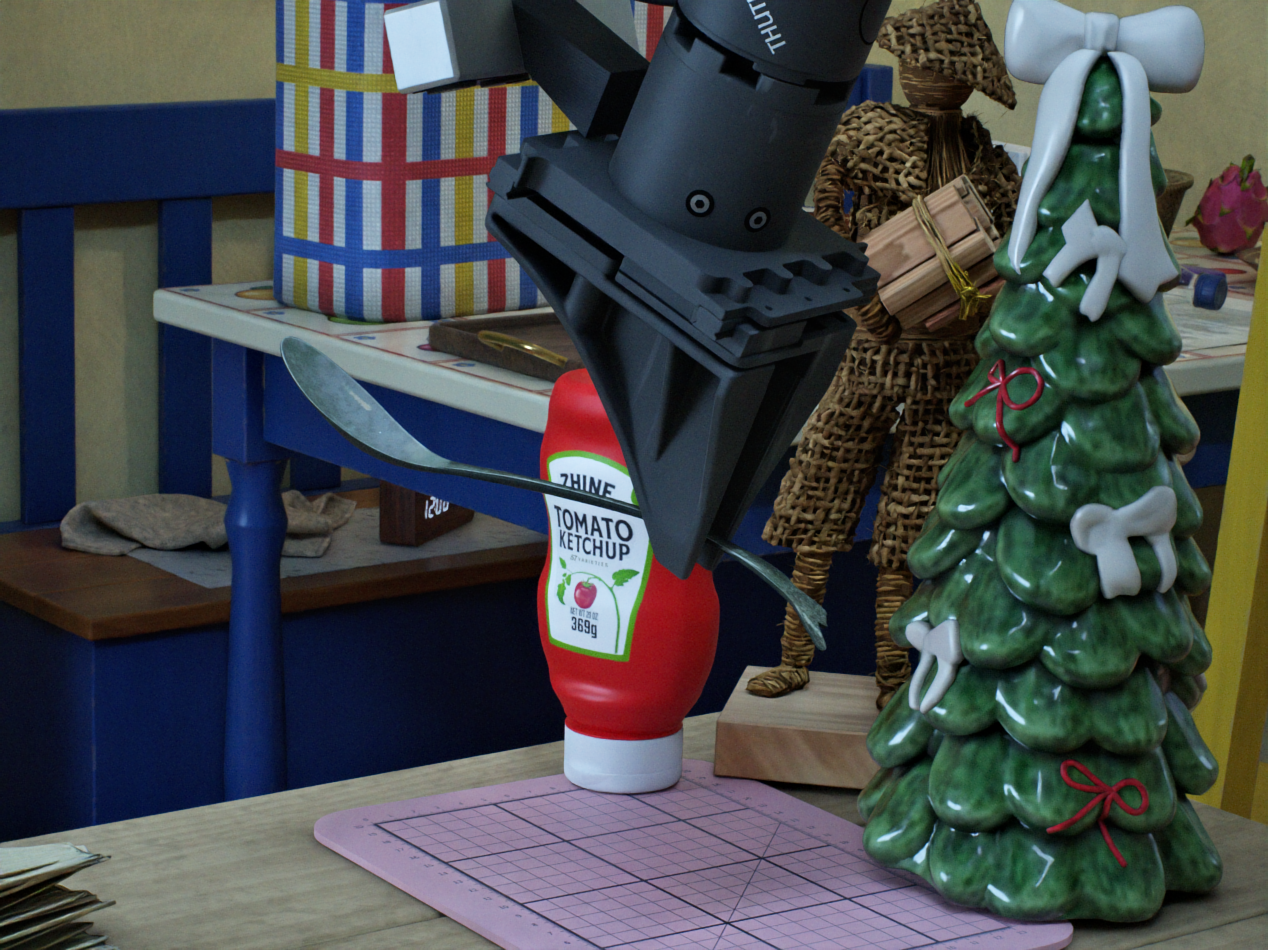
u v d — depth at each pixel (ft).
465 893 3.727
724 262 3.131
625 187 3.174
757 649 11.889
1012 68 3.703
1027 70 3.695
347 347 9.140
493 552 11.206
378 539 11.336
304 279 9.611
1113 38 3.676
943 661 3.722
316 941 3.604
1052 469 3.660
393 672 10.957
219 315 9.683
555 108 9.740
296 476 12.050
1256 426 7.030
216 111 11.571
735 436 3.191
